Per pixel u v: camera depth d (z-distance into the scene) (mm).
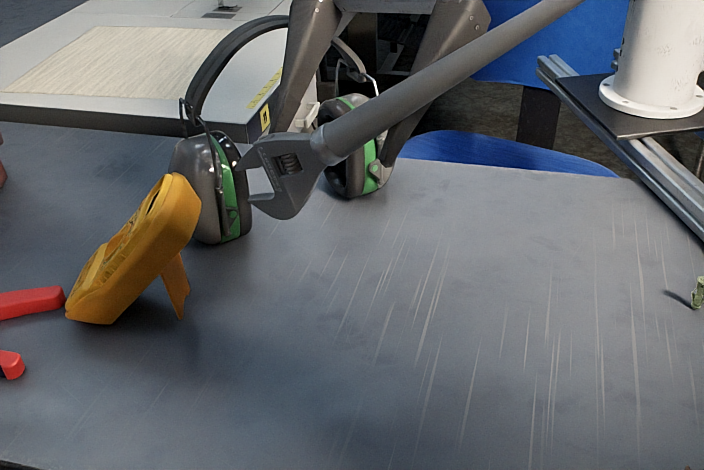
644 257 653
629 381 526
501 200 744
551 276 634
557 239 681
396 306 607
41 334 594
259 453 484
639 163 774
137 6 1324
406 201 749
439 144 1432
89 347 578
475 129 2502
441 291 622
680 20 758
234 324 596
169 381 543
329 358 558
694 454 470
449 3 397
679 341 559
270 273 653
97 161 851
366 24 2744
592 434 487
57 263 678
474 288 624
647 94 815
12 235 722
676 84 801
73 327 600
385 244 685
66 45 1148
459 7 393
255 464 476
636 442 480
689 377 527
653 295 607
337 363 553
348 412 511
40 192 794
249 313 607
